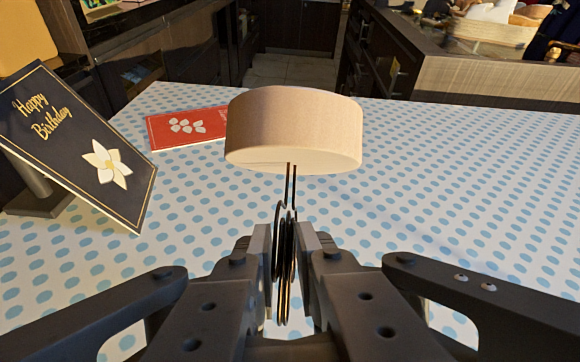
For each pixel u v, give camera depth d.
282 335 0.245
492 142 0.529
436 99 0.814
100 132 0.332
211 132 0.494
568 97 0.783
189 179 0.397
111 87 0.887
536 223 0.369
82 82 0.763
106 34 0.865
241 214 0.351
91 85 0.801
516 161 0.482
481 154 0.493
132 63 0.986
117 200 0.309
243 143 0.100
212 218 0.344
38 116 0.264
